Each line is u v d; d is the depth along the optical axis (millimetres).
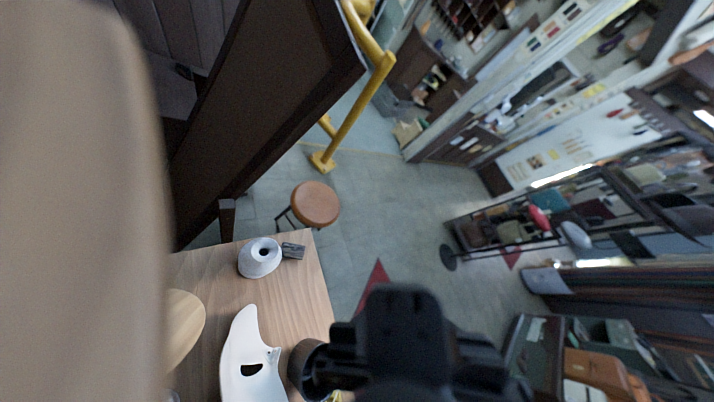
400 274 1833
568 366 1858
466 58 4101
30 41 63
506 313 2677
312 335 429
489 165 4694
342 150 2122
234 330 323
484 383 148
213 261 384
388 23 3191
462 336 156
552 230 1944
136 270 53
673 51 2709
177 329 225
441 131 2411
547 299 3591
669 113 3386
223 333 351
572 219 1846
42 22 67
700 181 5745
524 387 138
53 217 50
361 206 1918
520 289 3290
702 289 2445
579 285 3039
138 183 60
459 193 3634
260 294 404
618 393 1637
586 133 3595
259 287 408
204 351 332
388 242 1925
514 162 4334
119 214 55
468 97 2146
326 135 2070
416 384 76
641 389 1706
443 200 3099
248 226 1230
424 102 4380
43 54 63
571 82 3952
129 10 772
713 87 2941
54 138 56
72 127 59
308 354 331
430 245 2338
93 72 67
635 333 2586
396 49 3346
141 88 74
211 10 812
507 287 3050
